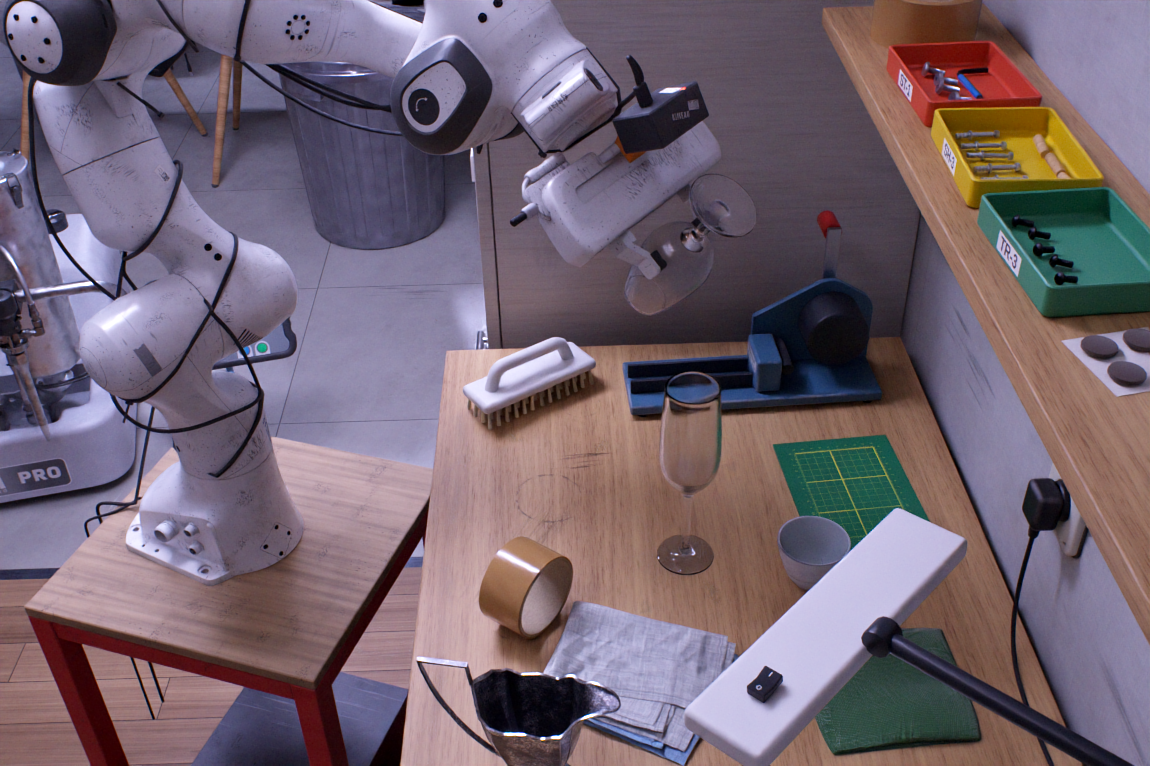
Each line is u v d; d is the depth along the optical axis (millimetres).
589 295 1566
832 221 1415
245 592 1479
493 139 1162
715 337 1609
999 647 1141
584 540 1270
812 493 1317
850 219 1508
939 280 1444
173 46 1268
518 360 1419
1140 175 934
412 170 3357
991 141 984
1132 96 943
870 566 736
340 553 1530
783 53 1378
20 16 1142
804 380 1458
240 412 1391
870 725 1066
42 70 1165
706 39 1367
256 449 1441
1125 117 955
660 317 1589
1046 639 1149
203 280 1328
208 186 3816
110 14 1149
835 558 1201
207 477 1433
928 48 1103
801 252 1535
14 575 2445
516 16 1036
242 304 1344
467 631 1172
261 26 1130
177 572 1509
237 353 2516
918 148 983
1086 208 879
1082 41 1030
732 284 1561
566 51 1044
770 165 1461
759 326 1459
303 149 3342
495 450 1393
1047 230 865
